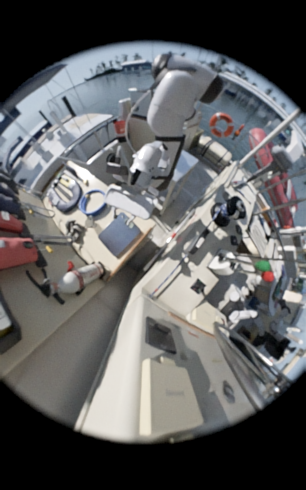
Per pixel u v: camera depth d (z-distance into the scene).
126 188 1.406
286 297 0.943
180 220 1.019
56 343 0.120
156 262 0.606
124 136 0.658
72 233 0.496
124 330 0.213
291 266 0.690
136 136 0.766
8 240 0.100
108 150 0.798
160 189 0.374
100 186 0.526
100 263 0.462
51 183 0.515
